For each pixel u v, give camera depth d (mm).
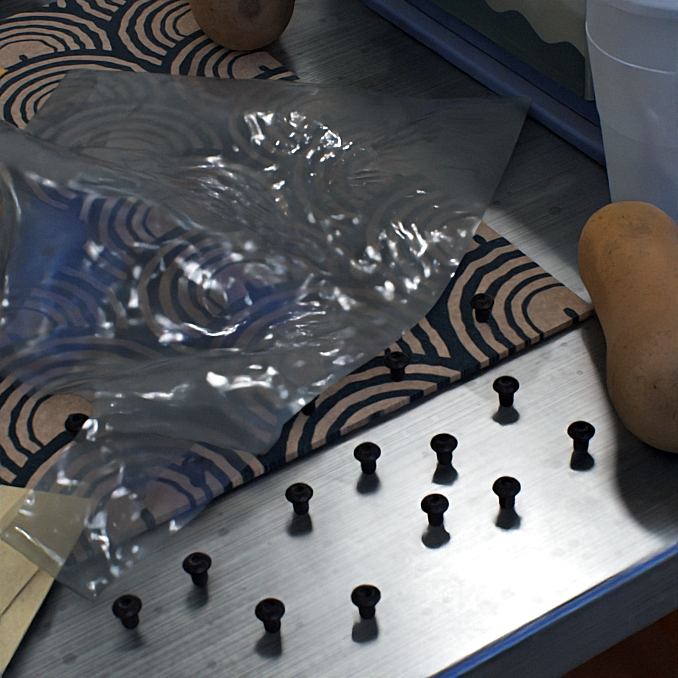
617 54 660
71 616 570
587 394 639
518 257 707
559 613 553
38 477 622
